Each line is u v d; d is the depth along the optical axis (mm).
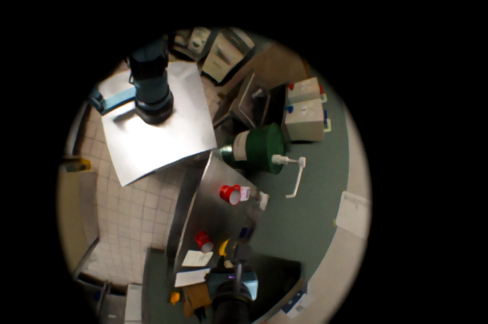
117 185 753
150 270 879
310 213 386
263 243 632
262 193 707
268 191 706
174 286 554
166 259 1114
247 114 511
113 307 504
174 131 301
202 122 339
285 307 221
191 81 234
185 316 566
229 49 285
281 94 487
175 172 1110
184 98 260
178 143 327
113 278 885
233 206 575
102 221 702
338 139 200
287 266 420
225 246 625
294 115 338
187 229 462
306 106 251
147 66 53
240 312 69
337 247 190
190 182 1040
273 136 372
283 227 532
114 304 561
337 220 223
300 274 240
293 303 202
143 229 1085
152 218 1120
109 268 828
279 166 478
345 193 191
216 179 456
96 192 589
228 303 84
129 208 911
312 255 309
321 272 224
